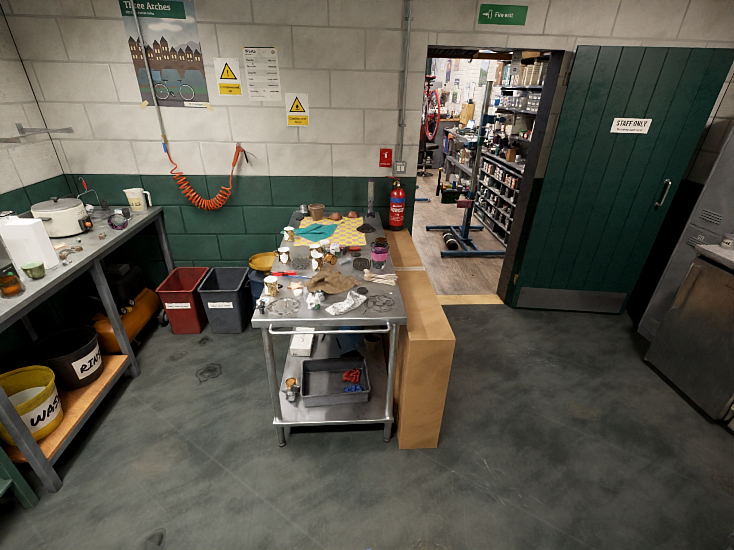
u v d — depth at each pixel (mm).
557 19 2213
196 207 2628
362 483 1738
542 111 2557
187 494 1672
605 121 2391
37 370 1768
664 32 2284
